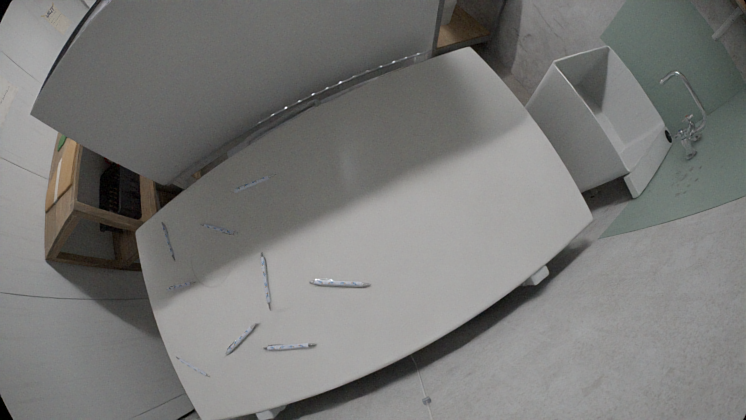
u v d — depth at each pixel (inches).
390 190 22.91
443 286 20.76
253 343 20.10
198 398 18.44
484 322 25.10
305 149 24.27
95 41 7.51
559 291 19.85
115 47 9.41
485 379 14.62
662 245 11.32
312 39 21.03
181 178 28.99
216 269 21.86
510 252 21.10
